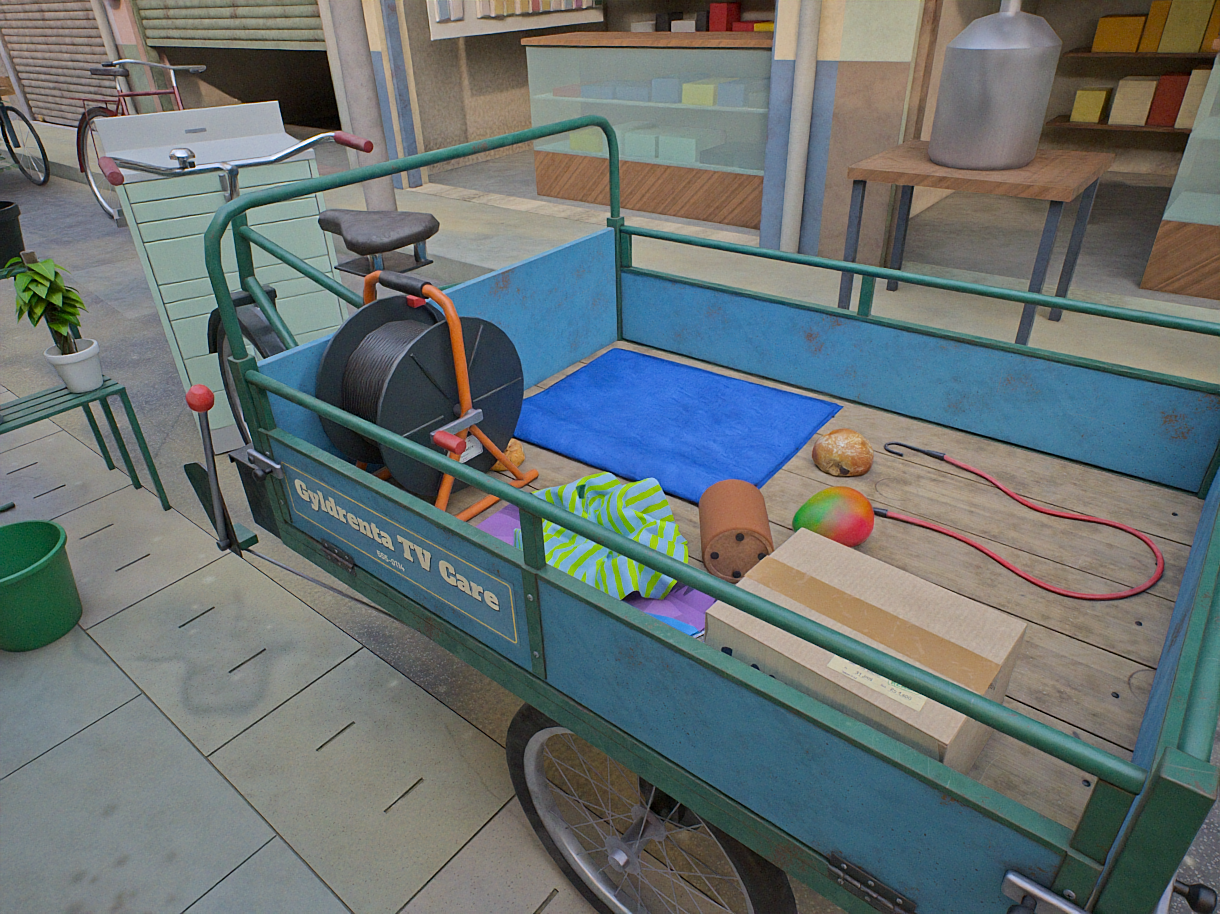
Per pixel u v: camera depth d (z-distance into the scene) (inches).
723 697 30.24
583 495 47.63
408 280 45.70
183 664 73.73
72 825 59.91
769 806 31.29
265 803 60.69
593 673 35.41
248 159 75.12
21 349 143.21
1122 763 21.26
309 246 101.04
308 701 69.17
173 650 75.38
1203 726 22.15
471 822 58.49
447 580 40.51
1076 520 47.94
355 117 169.66
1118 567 44.14
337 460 44.03
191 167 69.88
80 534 92.56
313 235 100.71
